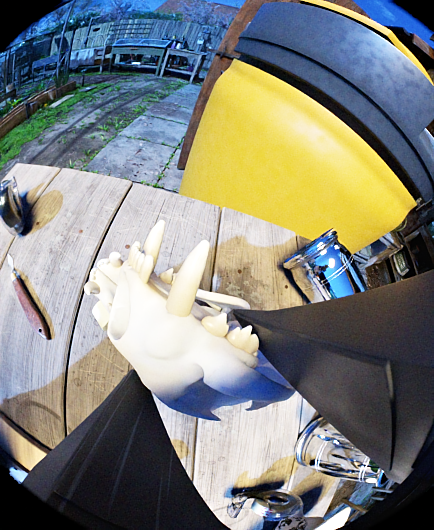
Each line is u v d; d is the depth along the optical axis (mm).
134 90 1963
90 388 129
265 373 82
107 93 1722
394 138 216
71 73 1945
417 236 1868
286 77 266
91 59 1672
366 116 217
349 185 343
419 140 181
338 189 360
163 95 2110
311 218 454
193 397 63
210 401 69
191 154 660
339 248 218
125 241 217
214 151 498
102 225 212
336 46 135
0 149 695
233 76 355
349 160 310
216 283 240
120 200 239
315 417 196
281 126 328
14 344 102
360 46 107
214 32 2820
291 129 321
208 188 592
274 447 159
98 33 1763
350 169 320
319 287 226
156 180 1274
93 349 150
